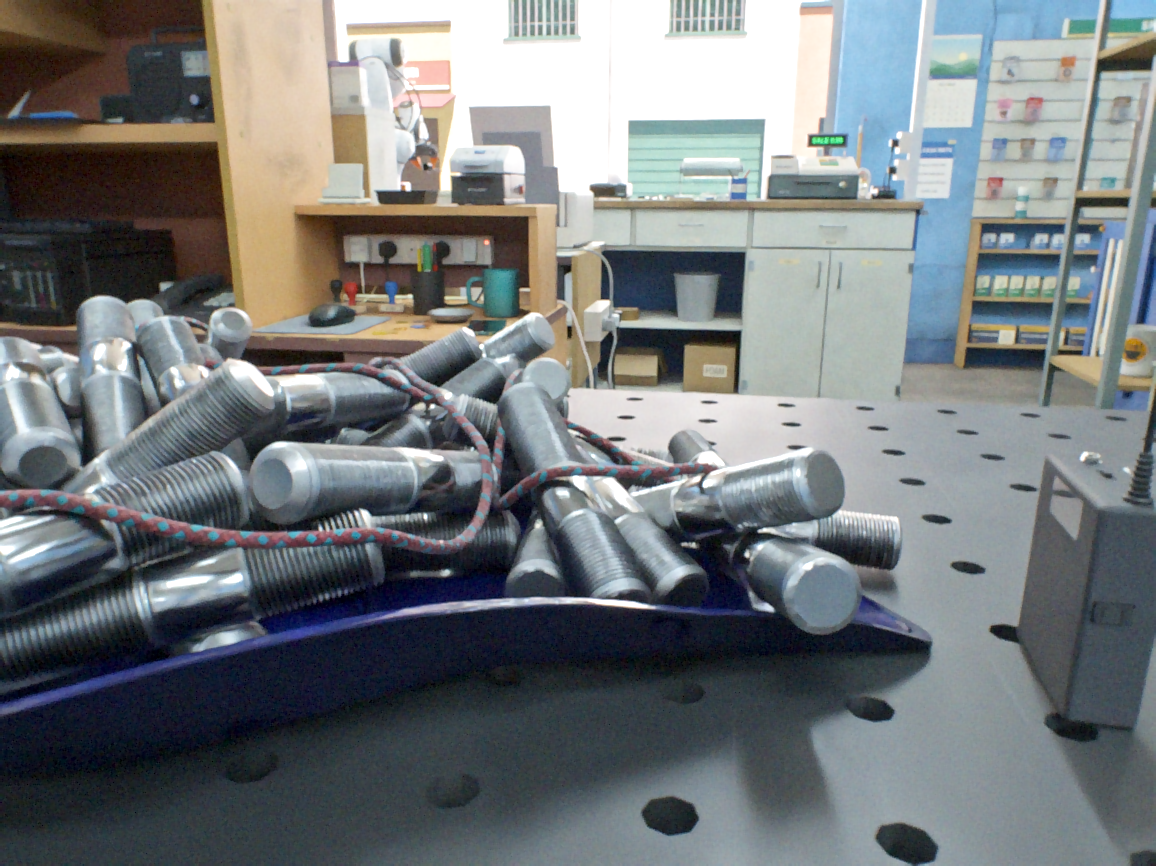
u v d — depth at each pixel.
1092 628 0.213
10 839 0.181
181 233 1.953
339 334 1.491
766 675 0.244
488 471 0.279
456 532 0.274
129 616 0.188
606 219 3.509
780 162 3.374
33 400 0.265
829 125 4.781
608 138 6.754
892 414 0.539
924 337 4.944
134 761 0.188
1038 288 4.773
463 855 0.177
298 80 1.690
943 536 0.345
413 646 0.199
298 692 0.194
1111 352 2.020
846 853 0.178
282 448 0.205
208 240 1.947
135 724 0.174
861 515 0.310
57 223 1.635
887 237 3.352
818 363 3.528
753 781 0.200
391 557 0.268
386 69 3.149
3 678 0.182
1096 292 3.819
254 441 0.318
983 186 4.660
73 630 0.184
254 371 0.257
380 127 2.046
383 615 0.187
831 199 3.373
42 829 0.184
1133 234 1.944
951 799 0.194
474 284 1.864
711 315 3.680
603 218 3.510
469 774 0.202
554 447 0.265
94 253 1.629
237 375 0.247
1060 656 0.226
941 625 0.273
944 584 0.302
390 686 0.211
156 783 0.199
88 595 0.188
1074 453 0.457
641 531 0.254
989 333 4.785
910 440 0.481
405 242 1.832
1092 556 0.210
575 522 0.241
